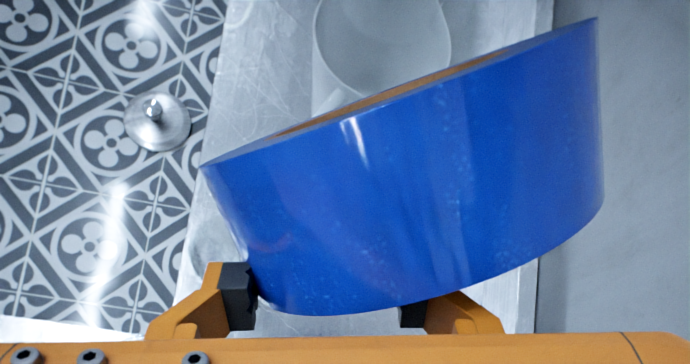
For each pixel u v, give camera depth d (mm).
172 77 497
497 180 111
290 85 520
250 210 129
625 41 447
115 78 487
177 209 481
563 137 115
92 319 454
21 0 480
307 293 135
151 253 471
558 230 124
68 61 481
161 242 474
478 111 103
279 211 122
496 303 490
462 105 102
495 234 117
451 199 111
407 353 112
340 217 116
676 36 383
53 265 454
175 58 501
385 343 114
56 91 475
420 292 123
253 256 143
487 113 104
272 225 127
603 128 461
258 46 520
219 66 509
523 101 106
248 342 114
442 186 109
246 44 517
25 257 451
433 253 117
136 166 479
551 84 108
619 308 403
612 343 116
